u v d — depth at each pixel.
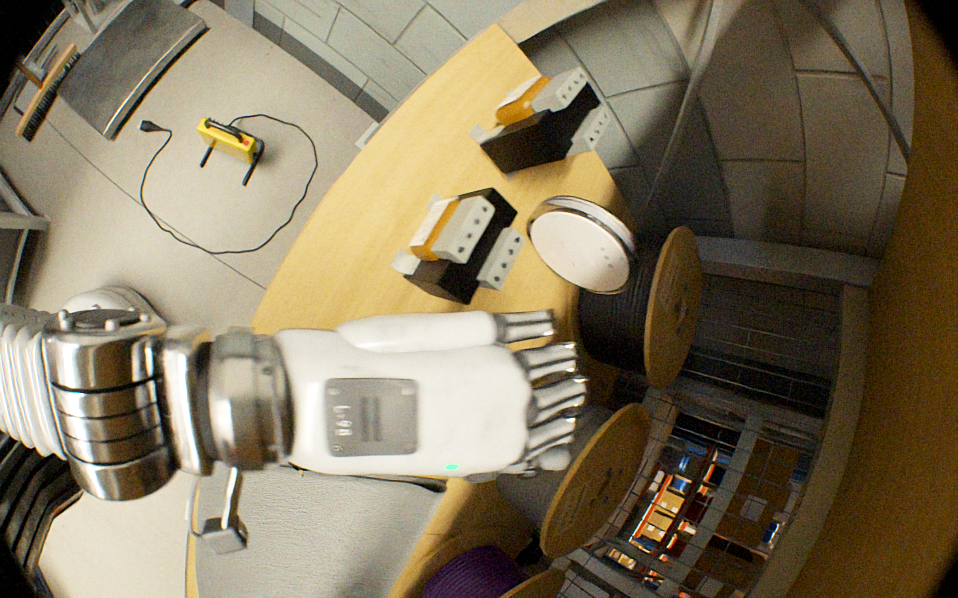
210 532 0.091
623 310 0.488
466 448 0.131
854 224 0.319
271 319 0.281
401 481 0.402
